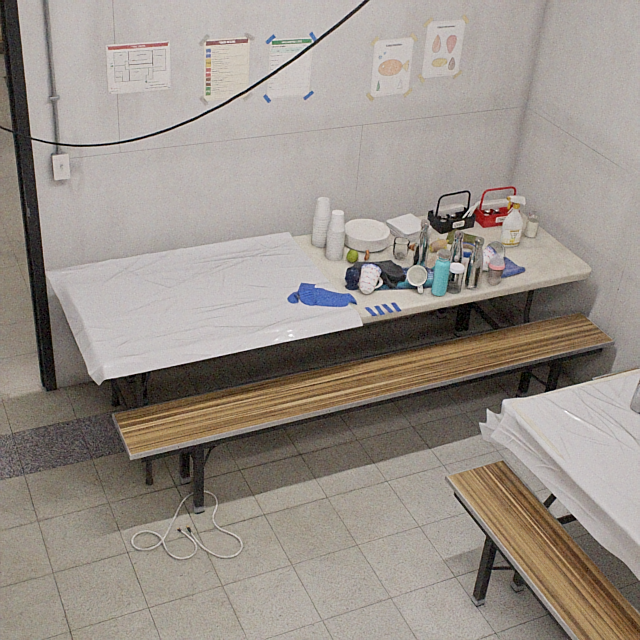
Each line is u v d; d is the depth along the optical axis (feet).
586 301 16.431
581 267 15.596
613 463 11.650
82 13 12.946
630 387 12.950
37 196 14.012
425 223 14.662
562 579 11.391
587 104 15.522
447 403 16.377
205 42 13.885
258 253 15.220
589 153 15.689
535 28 16.197
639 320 15.318
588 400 12.645
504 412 12.520
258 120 14.918
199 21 13.686
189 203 15.182
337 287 14.562
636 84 14.456
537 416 12.295
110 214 14.704
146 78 13.795
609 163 15.300
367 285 14.329
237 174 15.270
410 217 16.223
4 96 26.158
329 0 14.354
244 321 13.615
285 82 14.765
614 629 10.834
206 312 13.734
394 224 15.975
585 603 11.114
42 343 15.361
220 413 13.472
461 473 12.797
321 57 14.799
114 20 13.175
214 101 14.437
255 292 14.269
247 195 15.554
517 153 17.460
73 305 13.587
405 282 14.813
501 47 16.111
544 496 14.653
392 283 14.674
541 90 16.518
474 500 12.390
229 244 15.334
